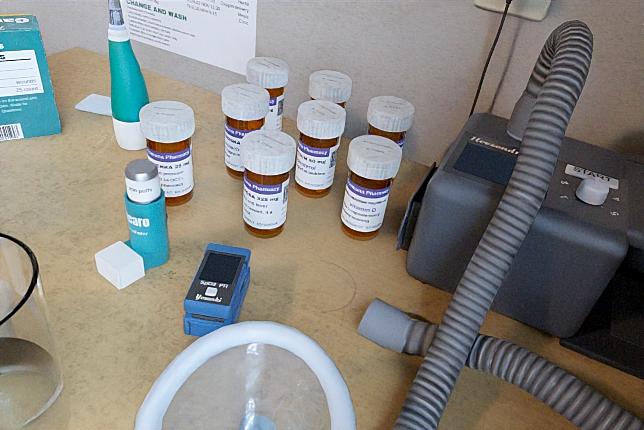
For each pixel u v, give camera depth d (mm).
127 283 382
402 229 407
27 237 413
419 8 532
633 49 468
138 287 385
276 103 542
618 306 413
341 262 432
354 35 579
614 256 329
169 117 419
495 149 400
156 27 697
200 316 343
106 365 330
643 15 451
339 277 418
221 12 640
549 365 303
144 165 360
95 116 576
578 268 342
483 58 530
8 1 801
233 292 345
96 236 423
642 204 361
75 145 526
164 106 433
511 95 536
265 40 633
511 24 502
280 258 427
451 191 358
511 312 386
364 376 346
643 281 443
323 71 533
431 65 558
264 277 408
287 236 451
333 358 354
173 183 449
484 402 340
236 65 671
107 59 700
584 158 406
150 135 418
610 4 458
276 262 423
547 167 310
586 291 349
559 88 314
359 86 609
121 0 700
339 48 595
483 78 516
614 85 489
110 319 359
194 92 652
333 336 369
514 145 410
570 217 339
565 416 294
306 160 475
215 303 336
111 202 460
